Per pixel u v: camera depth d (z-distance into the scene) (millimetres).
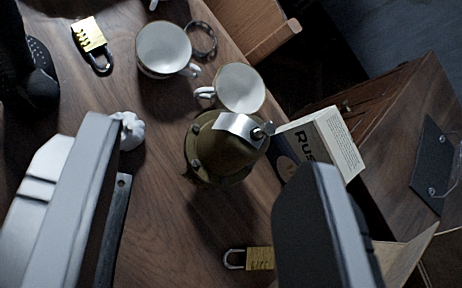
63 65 445
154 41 493
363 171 600
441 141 722
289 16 1630
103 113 459
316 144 432
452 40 1190
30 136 411
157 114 491
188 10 544
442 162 719
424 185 670
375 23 1463
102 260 414
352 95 1027
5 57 228
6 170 390
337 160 424
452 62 1249
